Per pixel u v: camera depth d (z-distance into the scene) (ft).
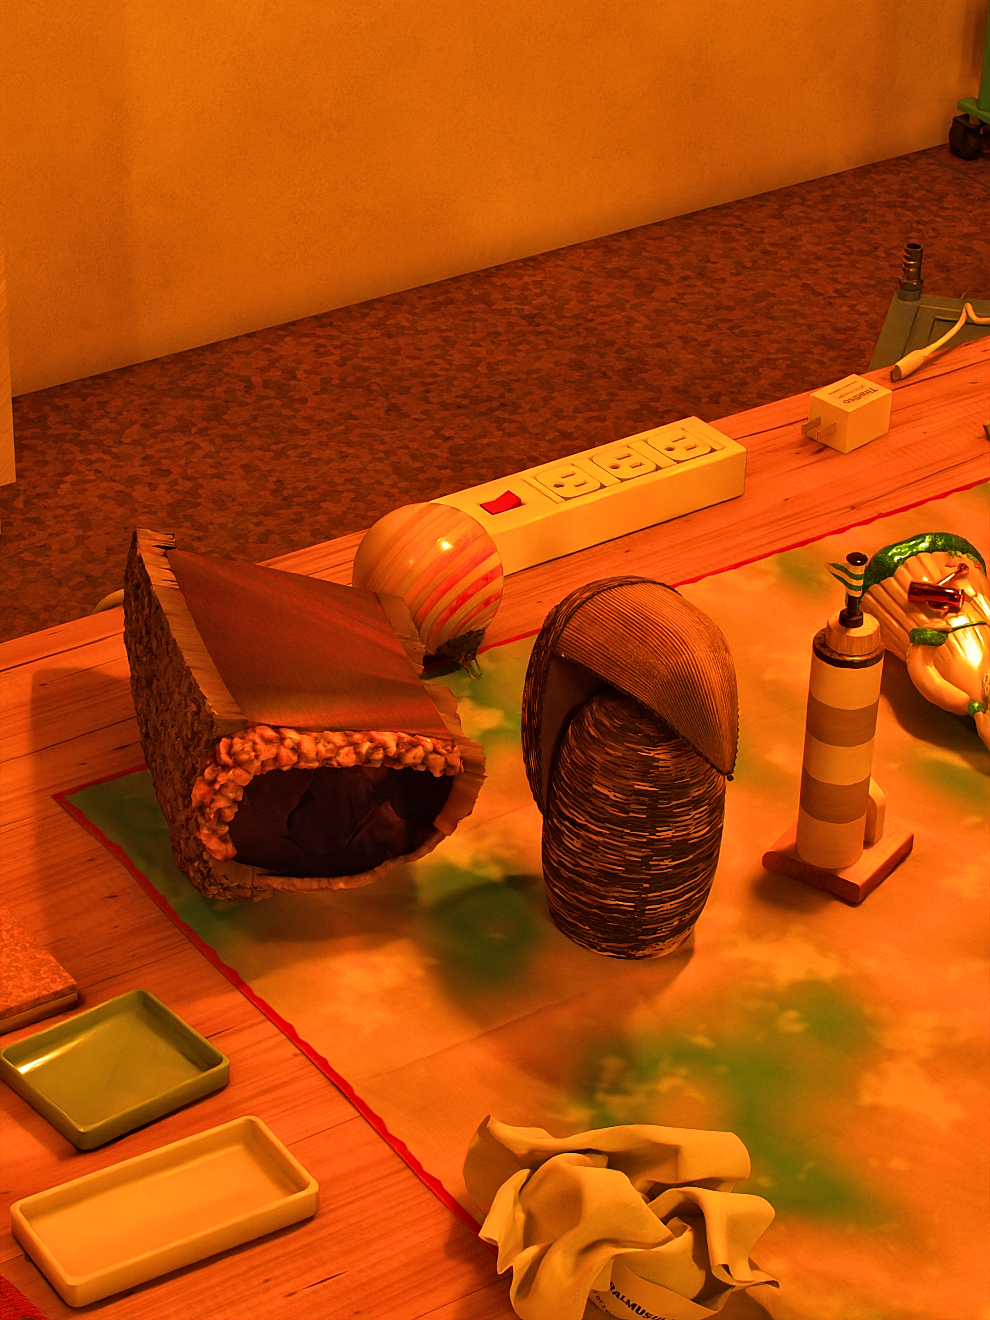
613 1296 4.751
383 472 11.921
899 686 6.233
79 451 11.993
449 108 12.888
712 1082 5.242
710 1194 4.750
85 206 12.131
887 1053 5.314
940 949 5.550
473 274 13.307
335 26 12.406
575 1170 4.745
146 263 12.400
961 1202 5.019
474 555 6.145
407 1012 5.371
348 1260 4.881
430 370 12.597
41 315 12.236
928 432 7.089
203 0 12.022
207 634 5.605
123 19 11.866
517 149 13.174
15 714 6.079
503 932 5.558
